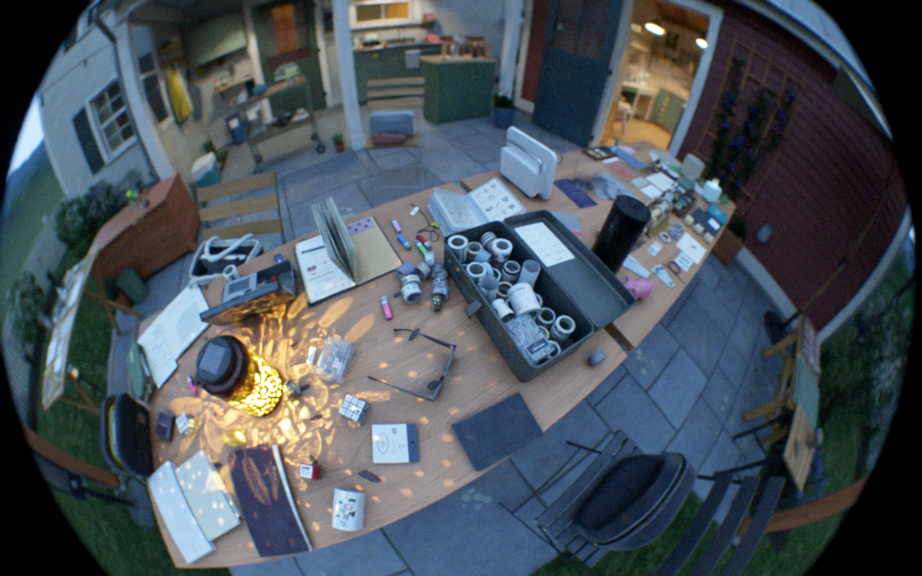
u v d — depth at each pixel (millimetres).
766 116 999
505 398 496
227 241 805
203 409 412
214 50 1854
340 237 617
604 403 1165
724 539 217
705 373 1219
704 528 294
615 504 483
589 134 2735
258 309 527
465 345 564
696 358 1286
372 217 794
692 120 1710
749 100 1095
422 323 592
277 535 277
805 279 1127
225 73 2329
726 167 1616
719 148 1567
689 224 874
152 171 1394
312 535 304
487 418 458
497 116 2953
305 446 412
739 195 1574
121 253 1143
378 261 688
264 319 572
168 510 218
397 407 478
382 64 3268
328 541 303
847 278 629
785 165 1043
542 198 897
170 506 227
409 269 636
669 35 3150
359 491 373
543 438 1074
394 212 820
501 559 730
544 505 884
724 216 945
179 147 1814
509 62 2688
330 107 3729
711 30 988
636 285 610
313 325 574
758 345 1300
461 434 439
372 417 462
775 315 1423
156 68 1080
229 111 2778
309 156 2589
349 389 492
